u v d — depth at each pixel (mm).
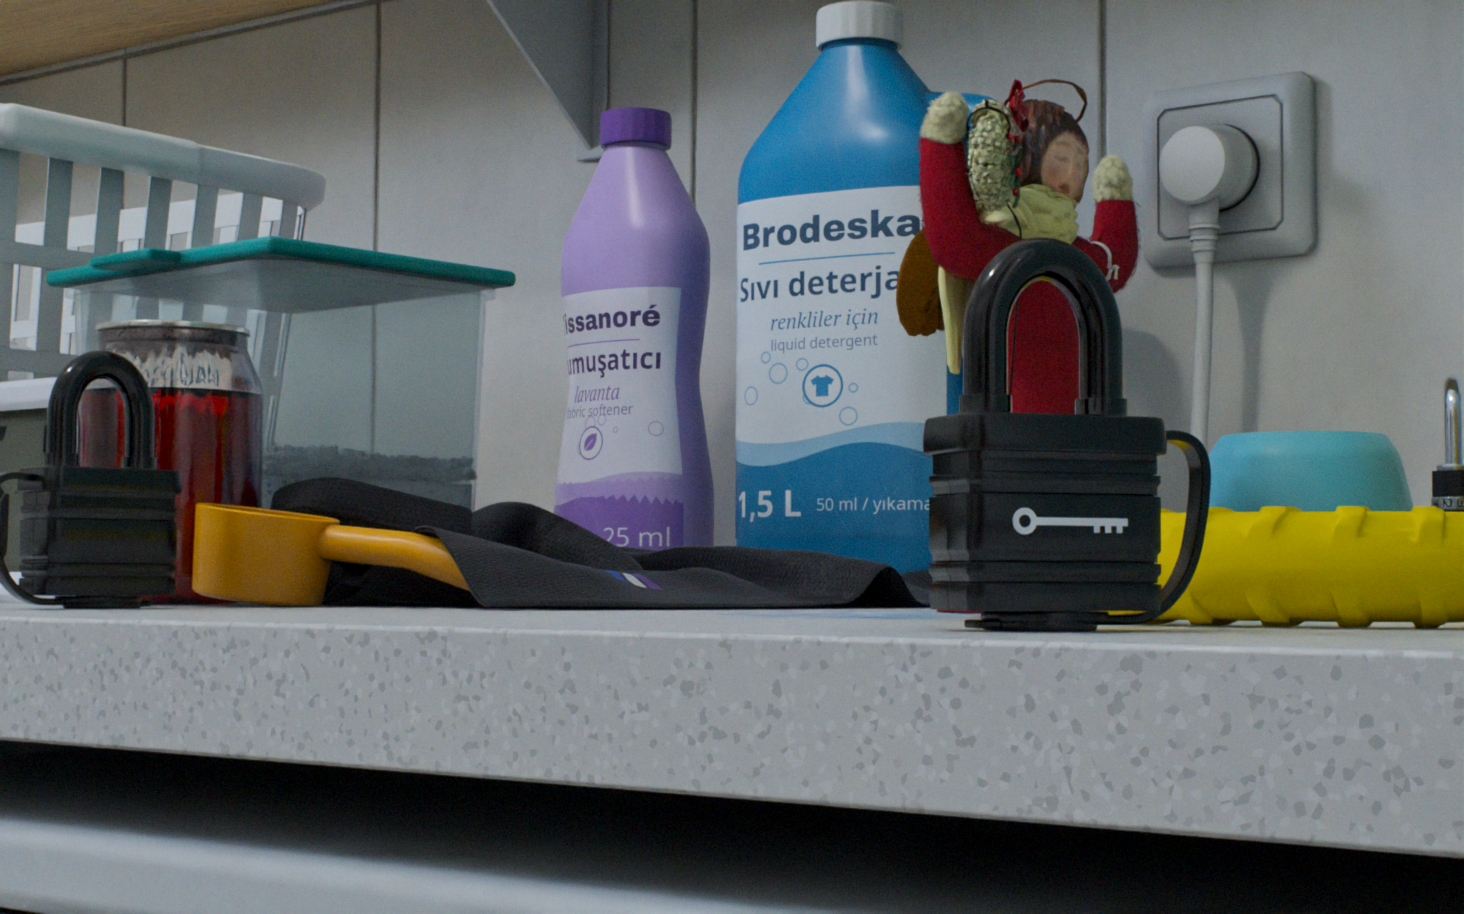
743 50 1193
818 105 998
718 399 1192
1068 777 379
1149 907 439
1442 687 340
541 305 1275
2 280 983
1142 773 370
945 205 658
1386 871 495
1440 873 492
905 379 962
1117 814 373
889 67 994
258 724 506
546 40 1222
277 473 866
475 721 464
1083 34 1067
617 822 585
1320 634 436
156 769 740
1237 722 360
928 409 961
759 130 1184
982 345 450
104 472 685
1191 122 1016
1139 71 1048
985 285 452
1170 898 451
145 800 639
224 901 527
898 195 968
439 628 473
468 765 465
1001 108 659
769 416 994
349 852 520
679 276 1065
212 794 656
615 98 1247
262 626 507
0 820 591
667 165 1091
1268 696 357
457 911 480
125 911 550
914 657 399
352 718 487
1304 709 354
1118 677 374
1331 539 484
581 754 446
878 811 615
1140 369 1040
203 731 517
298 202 1124
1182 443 467
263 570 731
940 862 506
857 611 696
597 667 445
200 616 575
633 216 1071
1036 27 1083
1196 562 464
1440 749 340
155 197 1048
